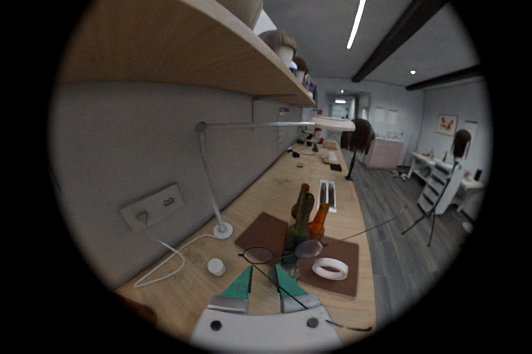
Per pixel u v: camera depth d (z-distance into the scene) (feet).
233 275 0.635
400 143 6.337
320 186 2.145
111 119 0.381
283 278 0.189
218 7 0.200
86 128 0.222
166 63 0.393
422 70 3.013
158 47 0.252
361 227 1.072
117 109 0.413
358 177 6.972
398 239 2.006
